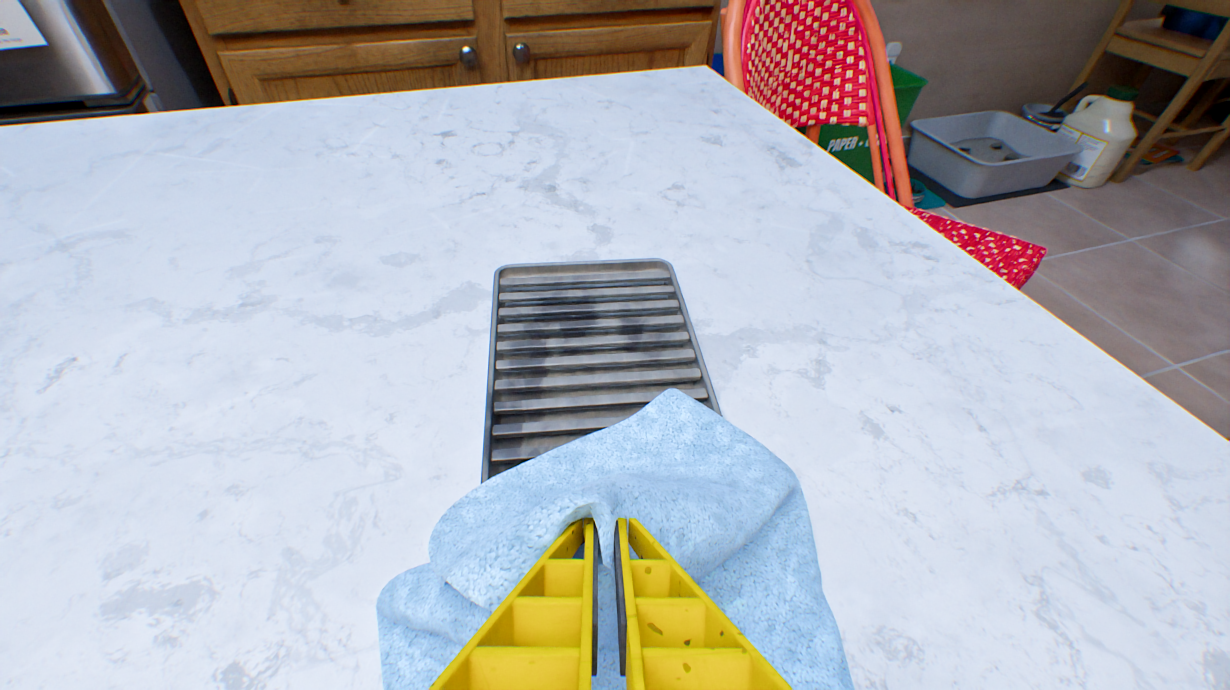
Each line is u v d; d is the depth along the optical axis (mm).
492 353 290
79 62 663
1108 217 1975
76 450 255
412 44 933
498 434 253
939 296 355
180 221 396
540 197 434
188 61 924
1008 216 1962
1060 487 254
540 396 282
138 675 190
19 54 642
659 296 343
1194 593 220
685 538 156
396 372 295
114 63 689
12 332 310
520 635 101
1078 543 235
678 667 86
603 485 140
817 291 356
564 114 554
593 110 564
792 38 968
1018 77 2229
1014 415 285
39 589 210
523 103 572
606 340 299
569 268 353
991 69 2159
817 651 192
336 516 235
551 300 337
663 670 87
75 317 320
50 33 638
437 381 291
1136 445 273
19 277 345
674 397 255
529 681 86
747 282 361
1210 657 203
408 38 944
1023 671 198
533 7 954
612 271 357
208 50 869
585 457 242
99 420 268
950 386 298
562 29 1001
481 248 381
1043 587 221
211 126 512
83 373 289
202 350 303
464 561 128
